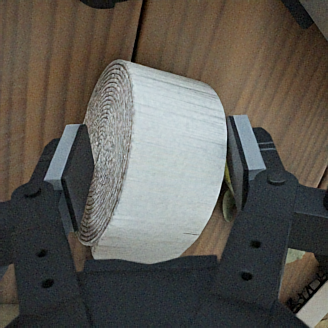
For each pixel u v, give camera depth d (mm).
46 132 189
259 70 209
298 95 225
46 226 95
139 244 152
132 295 85
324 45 213
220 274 80
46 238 92
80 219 136
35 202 111
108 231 141
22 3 159
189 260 93
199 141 142
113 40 177
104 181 150
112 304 83
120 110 145
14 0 157
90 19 170
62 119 188
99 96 173
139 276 89
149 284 87
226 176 220
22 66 171
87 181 149
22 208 109
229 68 202
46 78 176
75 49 174
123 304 83
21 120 182
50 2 162
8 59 167
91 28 172
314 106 232
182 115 142
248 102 216
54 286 81
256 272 80
